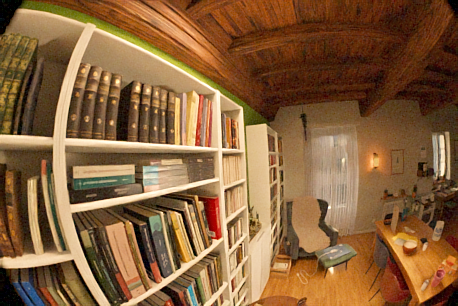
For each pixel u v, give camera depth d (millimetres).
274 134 2768
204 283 700
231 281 992
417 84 1203
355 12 678
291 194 3401
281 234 3129
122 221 400
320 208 2767
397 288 442
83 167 291
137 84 473
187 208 670
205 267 730
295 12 872
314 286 1550
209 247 779
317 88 2126
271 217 2191
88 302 159
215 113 938
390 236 1185
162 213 534
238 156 1227
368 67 1286
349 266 1711
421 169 1806
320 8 772
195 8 746
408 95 1694
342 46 1195
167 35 751
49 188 189
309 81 2112
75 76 237
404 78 874
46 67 221
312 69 1597
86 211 397
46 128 277
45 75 228
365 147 2695
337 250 1810
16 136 87
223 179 1012
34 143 145
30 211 114
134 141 470
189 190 1014
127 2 418
